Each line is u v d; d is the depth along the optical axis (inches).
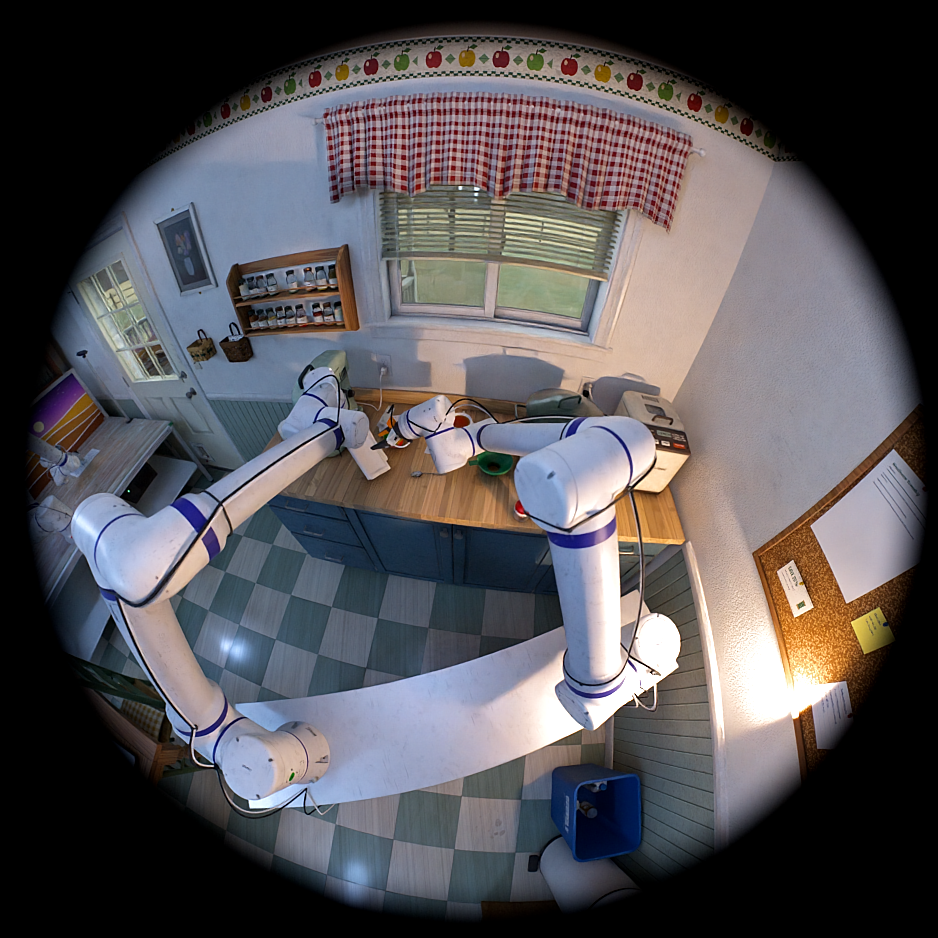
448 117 19.80
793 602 18.86
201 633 51.81
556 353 45.63
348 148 22.22
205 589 59.42
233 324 43.95
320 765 21.31
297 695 48.18
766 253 22.44
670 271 32.23
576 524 15.40
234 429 68.75
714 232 26.11
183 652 14.63
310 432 24.36
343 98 18.41
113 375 53.94
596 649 19.44
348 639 58.41
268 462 19.32
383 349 48.70
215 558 65.70
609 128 18.55
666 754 28.82
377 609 63.89
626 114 16.91
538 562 52.11
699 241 27.76
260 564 67.02
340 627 59.95
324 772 21.63
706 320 36.16
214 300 40.10
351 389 50.25
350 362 51.12
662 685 36.61
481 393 54.12
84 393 51.76
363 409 54.96
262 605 60.10
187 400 61.57
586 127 18.93
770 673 18.97
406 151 23.09
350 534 51.89
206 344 45.33
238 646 52.27
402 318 45.52
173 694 13.18
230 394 58.49
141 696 23.42
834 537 15.79
